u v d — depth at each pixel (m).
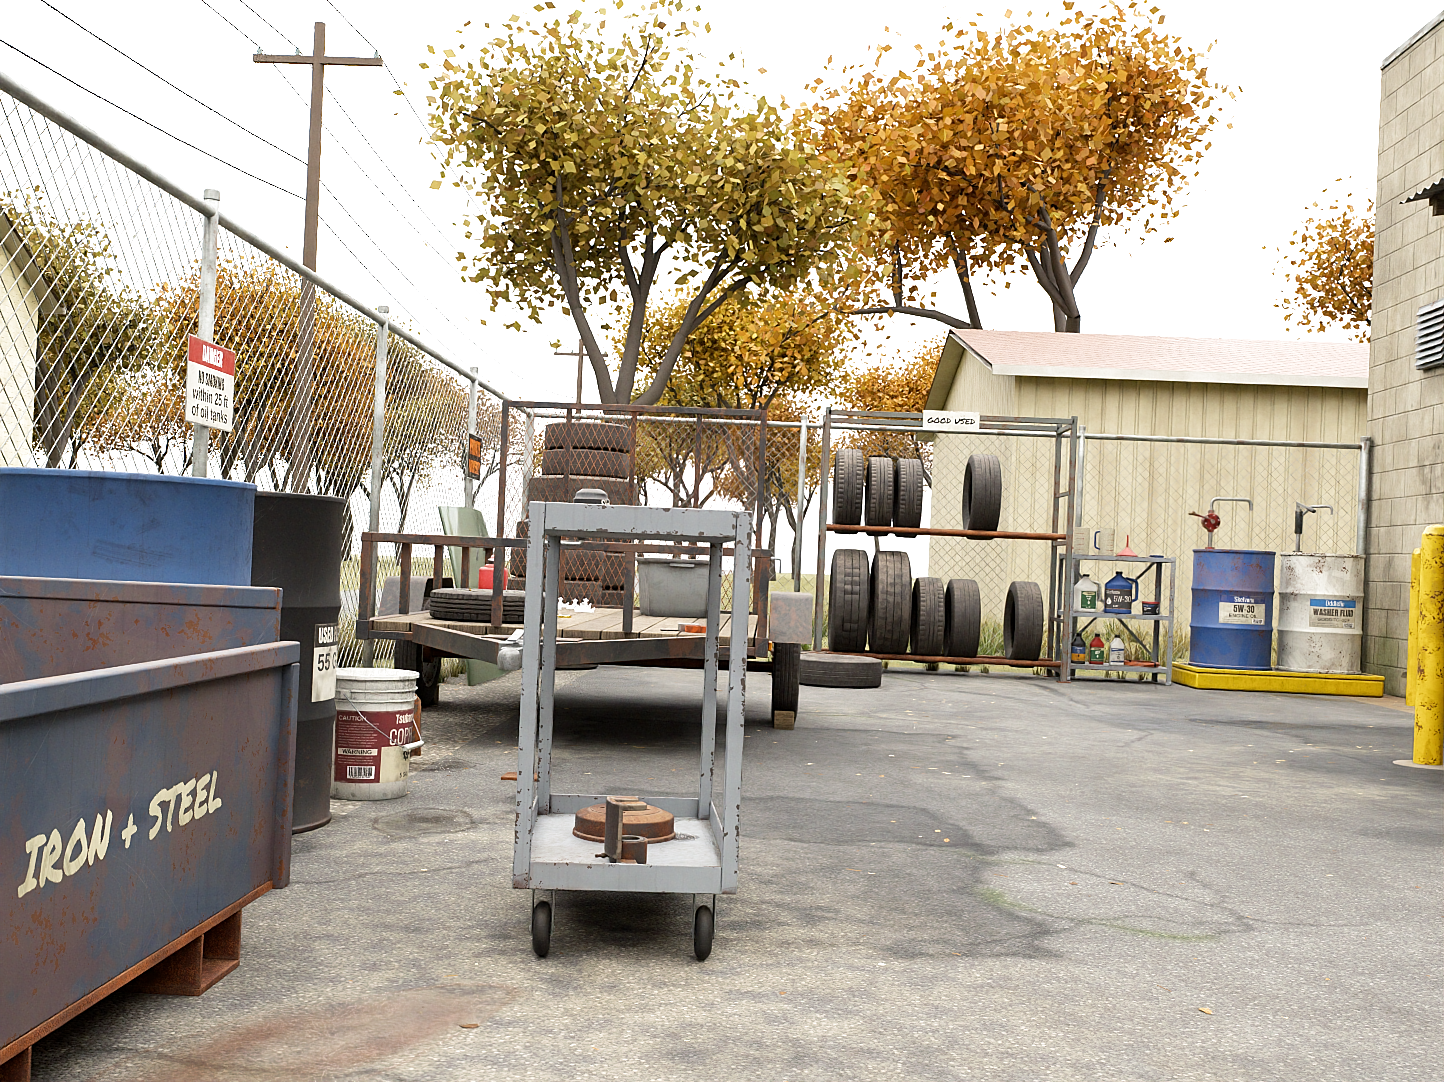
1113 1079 2.149
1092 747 6.379
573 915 2.989
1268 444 10.930
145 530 2.946
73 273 30.789
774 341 39.751
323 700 3.803
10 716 1.690
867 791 4.831
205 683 2.323
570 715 6.761
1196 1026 2.425
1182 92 33.800
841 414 10.343
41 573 2.900
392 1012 2.315
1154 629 10.834
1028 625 10.263
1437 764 6.213
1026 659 10.372
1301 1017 2.503
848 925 3.005
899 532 10.411
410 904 3.025
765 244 19.558
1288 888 3.570
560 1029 2.266
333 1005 2.338
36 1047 2.094
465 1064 2.094
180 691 2.226
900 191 30.512
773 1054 2.193
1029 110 30.440
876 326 39.101
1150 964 2.803
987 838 4.065
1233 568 10.241
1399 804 5.069
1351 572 10.221
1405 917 3.309
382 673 4.508
